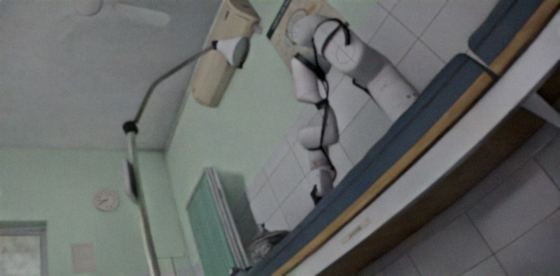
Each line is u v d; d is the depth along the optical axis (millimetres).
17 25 2028
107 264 2593
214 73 2362
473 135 424
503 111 389
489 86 403
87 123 3065
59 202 2736
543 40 341
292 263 722
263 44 2096
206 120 2804
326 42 794
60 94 2674
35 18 2066
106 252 2665
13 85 2369
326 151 1137
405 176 516
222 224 1881
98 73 2702
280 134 1900
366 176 565
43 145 3006
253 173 2128
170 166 3625
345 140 1482
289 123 1834
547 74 345
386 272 1251
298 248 707
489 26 390
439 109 456
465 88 422
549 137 733
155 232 3067
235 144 2347
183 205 3228
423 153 488
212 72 2360
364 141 1390
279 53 1935
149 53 2782
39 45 1927
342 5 1522
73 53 2444
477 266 948
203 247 2112
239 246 1795
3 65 2193
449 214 975
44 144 3003
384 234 863
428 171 482
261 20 2132
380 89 752
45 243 2501
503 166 841
